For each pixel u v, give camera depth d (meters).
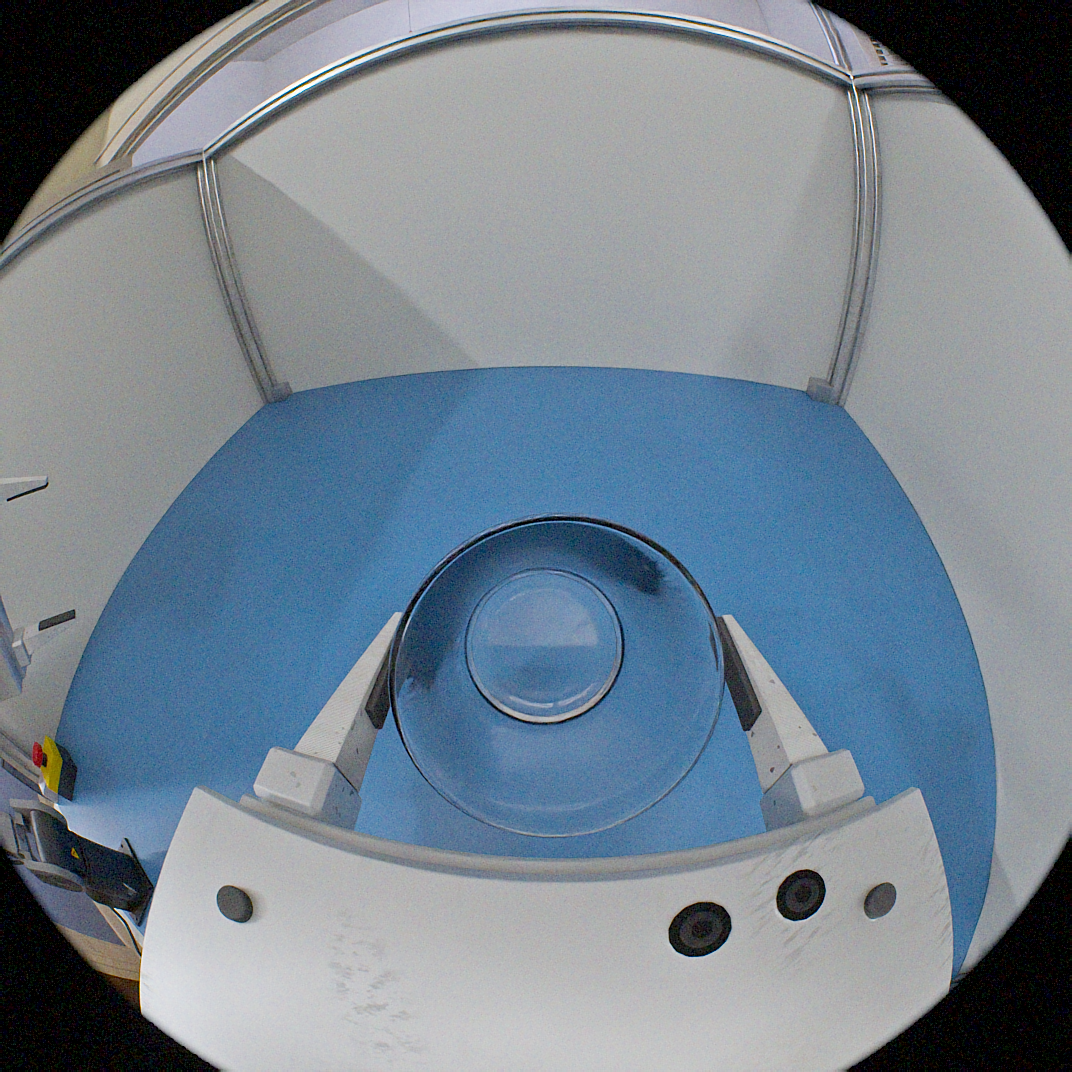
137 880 0.113
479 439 0.535
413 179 0.430
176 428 0.534
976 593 0.239
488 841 0.217
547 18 0.139
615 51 0.202
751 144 0.291
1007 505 0.185
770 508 0.403
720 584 0.343
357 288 0.597
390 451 0.541
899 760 0.193
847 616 0.299
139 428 0.439
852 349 0.484
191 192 0.311
